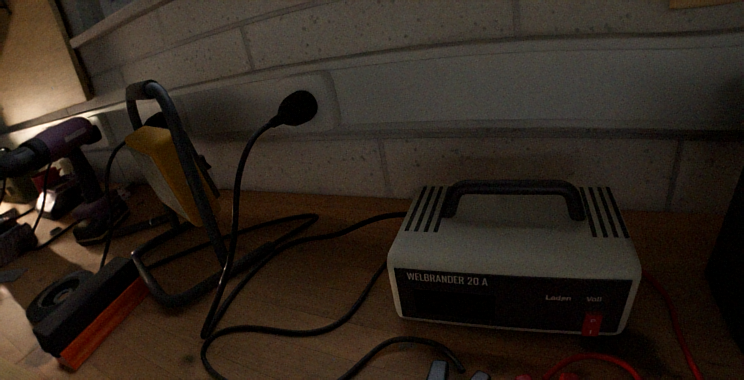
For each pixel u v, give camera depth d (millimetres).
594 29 352
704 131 345
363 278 420
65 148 561
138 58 668
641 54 309
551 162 448
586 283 249
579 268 251
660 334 264
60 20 684
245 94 542
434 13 417
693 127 317
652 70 311
